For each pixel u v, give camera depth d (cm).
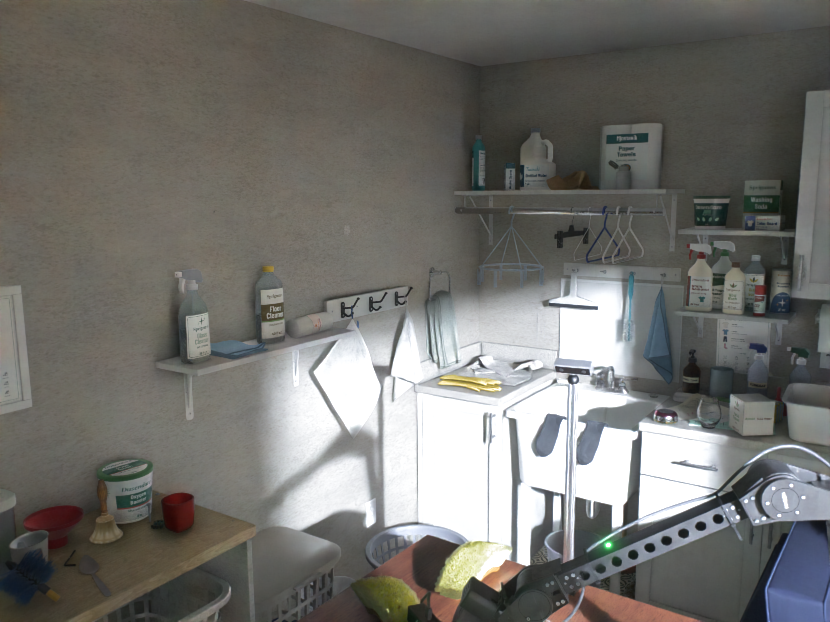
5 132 183.8
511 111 368.4
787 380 312.4
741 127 310.7
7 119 183.9
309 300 282.5
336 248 293.1
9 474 191.9
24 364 190.7
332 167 287.0
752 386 310.7
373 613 173.1
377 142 309.3
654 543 110.0
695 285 310.2
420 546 209.5
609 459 301.1
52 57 192.0
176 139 226.0
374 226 312.5
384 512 337.0
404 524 351.9
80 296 204.2
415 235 338.8
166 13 219.3
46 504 201.1
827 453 252.2
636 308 346.2
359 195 302.4
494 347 390.3
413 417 350.5
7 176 185.1
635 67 331.6
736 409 273.7
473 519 342.8
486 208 349.8
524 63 361.0
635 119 334.8
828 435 257.3
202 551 185.9
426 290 350.5
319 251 284.9
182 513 194.7
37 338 195.1
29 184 189.8
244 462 261.4
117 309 214.1
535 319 377.0
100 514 207.9
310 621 173.2
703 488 280.1
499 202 379.2
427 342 353.8
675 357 339.1
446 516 351.4
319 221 283.4
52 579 172.9
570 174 338.9
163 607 226.5
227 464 254.7
